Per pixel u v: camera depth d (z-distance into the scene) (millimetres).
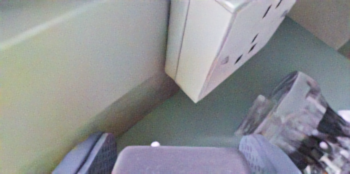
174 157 52
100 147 107
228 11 88
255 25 121
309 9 375
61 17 77
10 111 90
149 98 262
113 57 113
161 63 158
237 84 263
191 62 131
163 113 235
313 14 374
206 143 224
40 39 77
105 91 131
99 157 106
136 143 216
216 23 97
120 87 140
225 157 53
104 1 85
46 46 80
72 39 86
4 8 76
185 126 230
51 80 94
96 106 136
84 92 117
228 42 107
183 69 143
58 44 83
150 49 134
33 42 75
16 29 72
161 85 261
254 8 99
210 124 235
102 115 207
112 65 117
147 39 124
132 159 51
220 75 147
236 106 248
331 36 373
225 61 124
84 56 98
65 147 200
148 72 154
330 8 350
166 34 135
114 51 110
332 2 343
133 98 230
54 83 96
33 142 116
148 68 149
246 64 279
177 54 138
